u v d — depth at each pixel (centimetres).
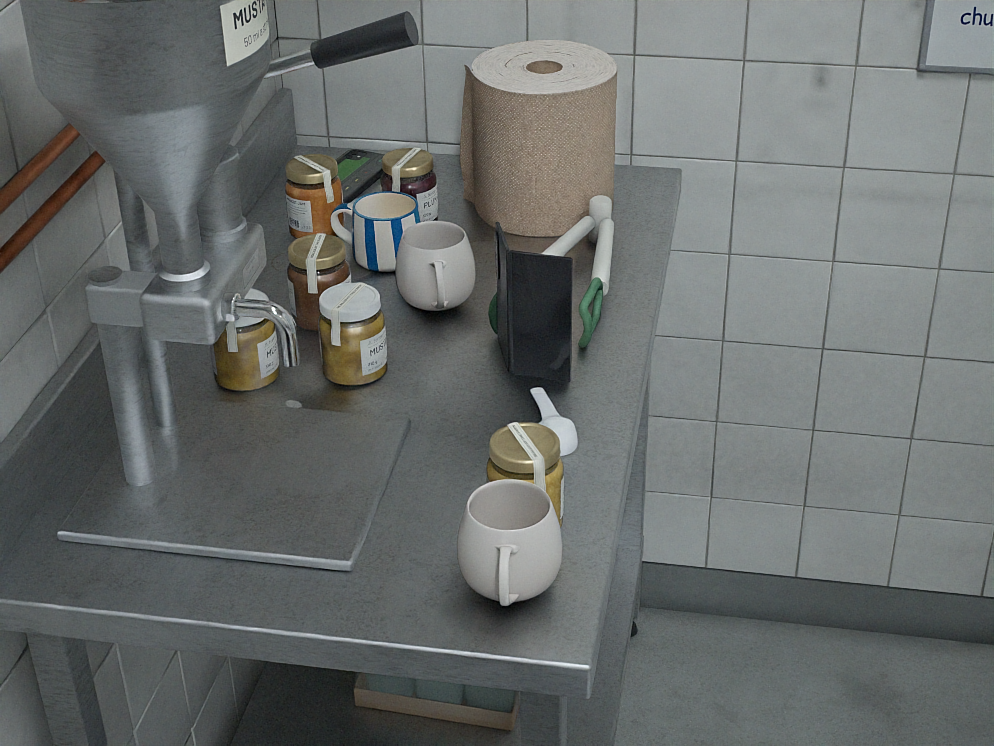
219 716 220.0
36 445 150.3
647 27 209.7
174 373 173.6
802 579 256.6
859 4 202.7
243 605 139.7
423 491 153.9
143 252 151.0
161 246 137.4
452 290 180.5
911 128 210.7
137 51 118.3
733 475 247.8
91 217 163.5
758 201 220.8
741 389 238.7
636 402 166.9
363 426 161.8
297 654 137.6
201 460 157.0
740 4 205.7
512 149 194.5
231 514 149.3
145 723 191.4
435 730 215.2
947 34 201.5
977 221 216.3
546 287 164.8
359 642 135.5
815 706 245.3
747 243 224.8
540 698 139.2
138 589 141.8
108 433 163.6
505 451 142.9
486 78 194.0
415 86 220.8
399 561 144.6
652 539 258.0
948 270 221.5
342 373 169.6
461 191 212.5
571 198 198.1
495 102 192.7
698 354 236.7
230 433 161.1
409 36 133.0
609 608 236.4
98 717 156.6
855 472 243.2
